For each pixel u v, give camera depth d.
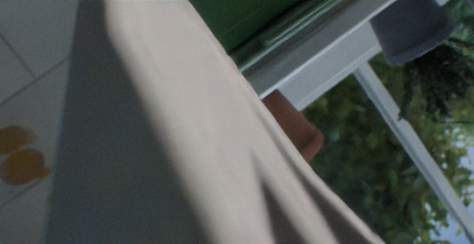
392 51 0.581
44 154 0.425
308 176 0.063
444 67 0.583
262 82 0.451
